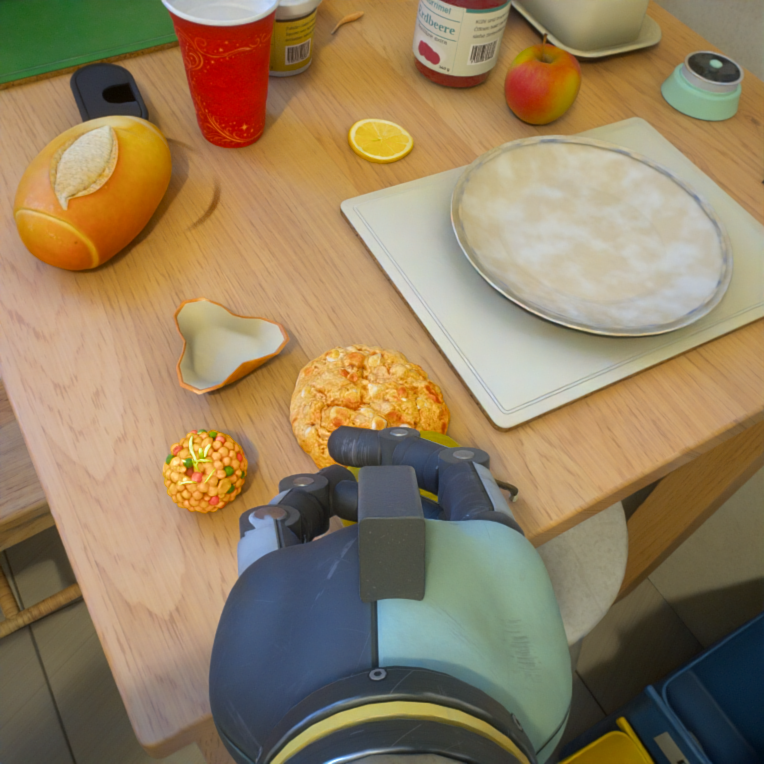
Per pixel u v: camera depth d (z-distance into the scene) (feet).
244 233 1.731
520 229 1.773
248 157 1.887
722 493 2.784
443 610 0.547
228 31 1.607
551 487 1.418
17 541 2.492
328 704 0.471
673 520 3.066
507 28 2.361
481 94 2.140
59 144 1.562
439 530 0.618
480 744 0.438
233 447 1.282
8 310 1.540
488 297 1.656
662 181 1.876
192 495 1.246
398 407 1.393
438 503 0.911
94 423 1.406
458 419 1.488
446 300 1.639
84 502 1.314
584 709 3.571
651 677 3.688
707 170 2.033
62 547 3.790
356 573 0.569
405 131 1.995
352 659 0.519
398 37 2.272
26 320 1.530
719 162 2.059
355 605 0.547
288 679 0.536
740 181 2.018
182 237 1.705
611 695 3.620
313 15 2.004
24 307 1.548
